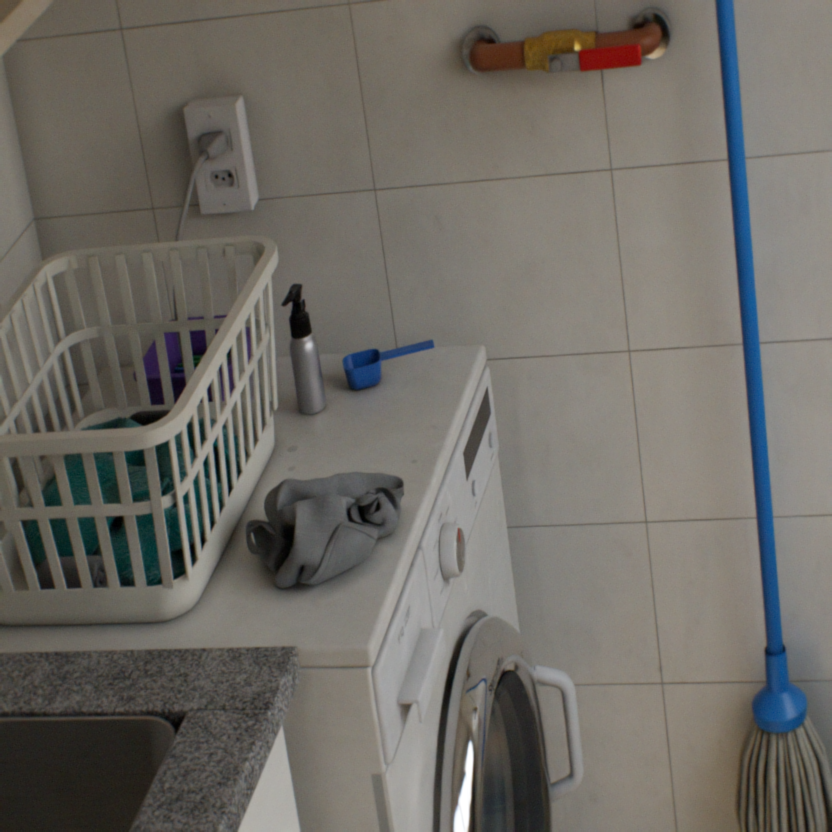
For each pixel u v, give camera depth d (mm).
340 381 2750
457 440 2625
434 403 2655
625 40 2597
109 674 2232
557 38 2617
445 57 2710
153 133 2846
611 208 2729
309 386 2676
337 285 2861
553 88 2690
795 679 2908
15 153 2889
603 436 2846
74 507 2312
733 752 2972
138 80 2824
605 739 3015
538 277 2787
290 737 2312
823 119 2621
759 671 2916
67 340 2671
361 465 2562
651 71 2652
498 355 2841
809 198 2661
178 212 2880
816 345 2728
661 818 3039
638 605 2925
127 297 2656
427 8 2692
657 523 2873
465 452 2638
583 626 2958
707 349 2766
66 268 2666
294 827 2273
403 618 2357
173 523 2420
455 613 2586
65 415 2660
